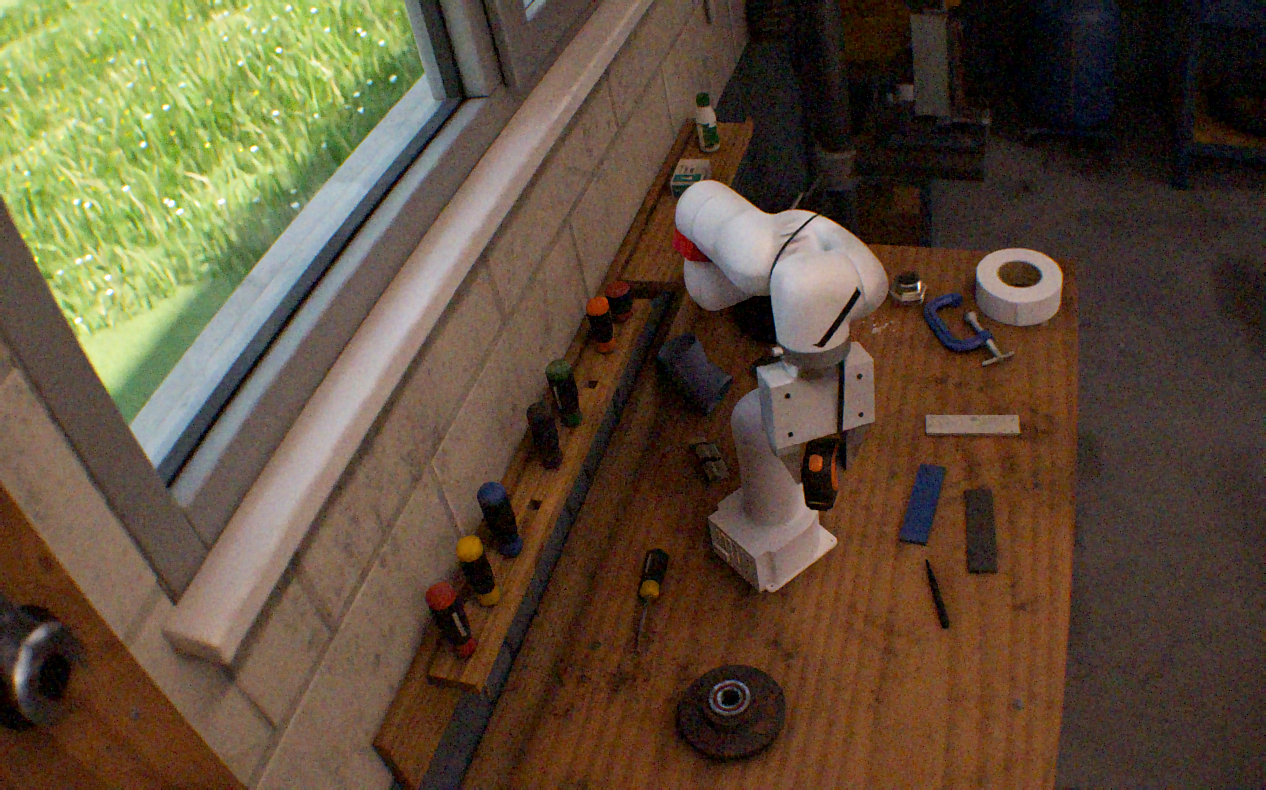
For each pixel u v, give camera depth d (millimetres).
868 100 3016
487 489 1181
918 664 1381
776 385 1130
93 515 708
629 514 1668
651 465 1734
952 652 1383
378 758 1103
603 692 1446
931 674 1366
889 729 1322
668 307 1867
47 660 644
